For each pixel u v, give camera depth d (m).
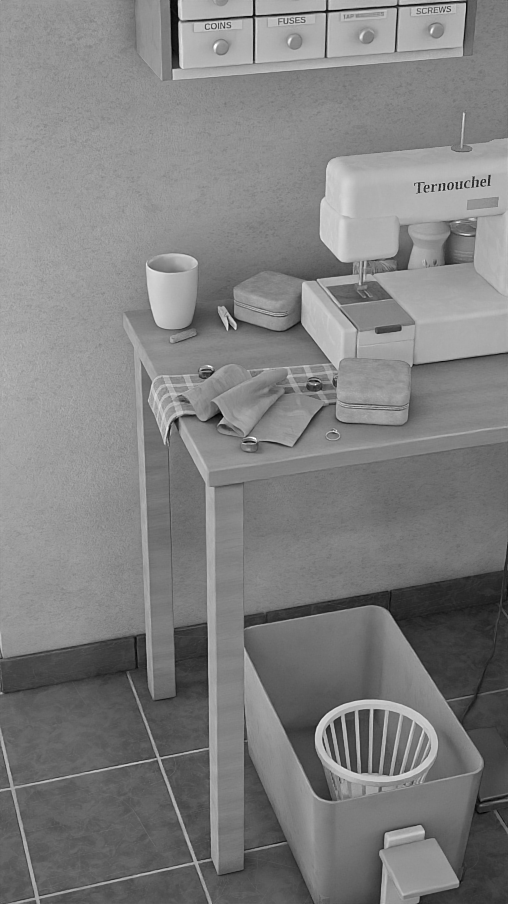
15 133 2.235
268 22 2.078
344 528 2.785
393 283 2.290
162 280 2.264
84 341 2.437
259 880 2.335
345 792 2.338
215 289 2.461
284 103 2.338
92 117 2.258
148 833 2.422
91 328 2.429
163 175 2.337
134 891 2.314
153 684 2.692
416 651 2.843
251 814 2.461
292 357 2.235
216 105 2.306
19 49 2.177
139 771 2.550
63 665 2.736
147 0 2.108
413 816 2.198
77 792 2.505
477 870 2.356
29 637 2.694
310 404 2.089
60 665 2.734
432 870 2.143
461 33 2.174
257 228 2.429
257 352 2.250
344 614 2.539
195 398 2.068
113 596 2.704
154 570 2.568
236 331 2.314
